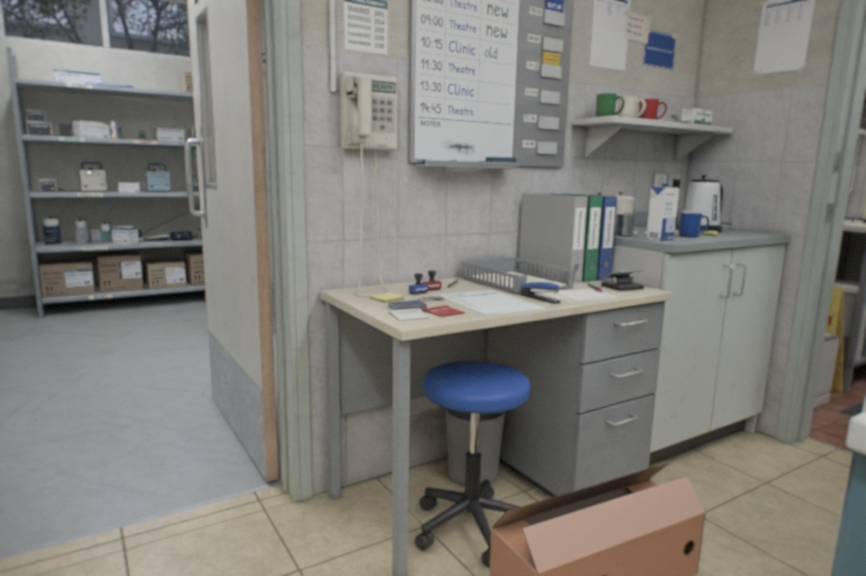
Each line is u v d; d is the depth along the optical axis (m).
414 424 2.238
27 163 4.426
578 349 1.878
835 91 2.257
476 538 1.837
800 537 1.878
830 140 2.287
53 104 4.481
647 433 2.121
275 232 1.886
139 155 4.852
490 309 1.699
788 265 2.477
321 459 2.050
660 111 2.656
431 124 2.021
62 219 4.648
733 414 2.482
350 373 2.003
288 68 1.736
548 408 2.027
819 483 2.213
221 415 2.705
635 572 1.555
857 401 3.042
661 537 1.581
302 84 1.777
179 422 2.621
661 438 2.231
